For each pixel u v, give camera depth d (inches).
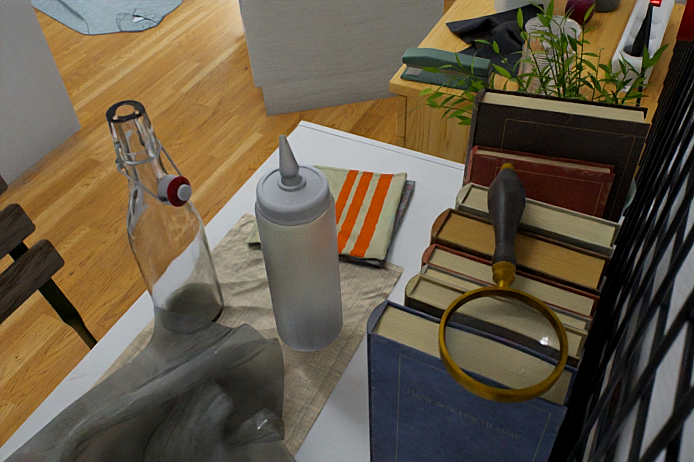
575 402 20.35
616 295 19.27
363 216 30.62
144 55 96.32
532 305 16.37
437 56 39.10
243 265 29.16
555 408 14.90
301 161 34.38
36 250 29.69
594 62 41.05
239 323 26.79
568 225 19.06
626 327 14.54
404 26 78.34
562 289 17.68
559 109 21.15
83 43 99.89
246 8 72.94
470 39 43.84
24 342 59.48
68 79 92.45
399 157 34.20
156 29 102.02
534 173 21.52
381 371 17.48
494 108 21.31
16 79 72.86
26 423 24.09
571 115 20.64
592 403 16.23
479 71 38.34
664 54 41.29
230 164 76.70
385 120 81.48
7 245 28.49
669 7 42.29
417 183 32.64
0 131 73.02
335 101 83.87
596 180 20.98
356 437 23.01
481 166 21.99
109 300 62.55
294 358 25.47
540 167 21.33
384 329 16.71
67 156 79.42
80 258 66.81
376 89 83.82
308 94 82.34
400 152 34.50
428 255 18.66
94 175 76.49
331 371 24.96
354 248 29.02
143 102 87.23
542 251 18.54
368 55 80.13
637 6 42.63
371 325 16.69
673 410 7.60
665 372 13.61
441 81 39.99
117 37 100.75
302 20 75.24
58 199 73.70
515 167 21.61
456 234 19.19
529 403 15.25
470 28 43.58
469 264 18.48
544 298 17.47
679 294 15.18
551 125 21.04
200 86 89.40
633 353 12.65
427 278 17.84
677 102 22.68
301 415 23.69
